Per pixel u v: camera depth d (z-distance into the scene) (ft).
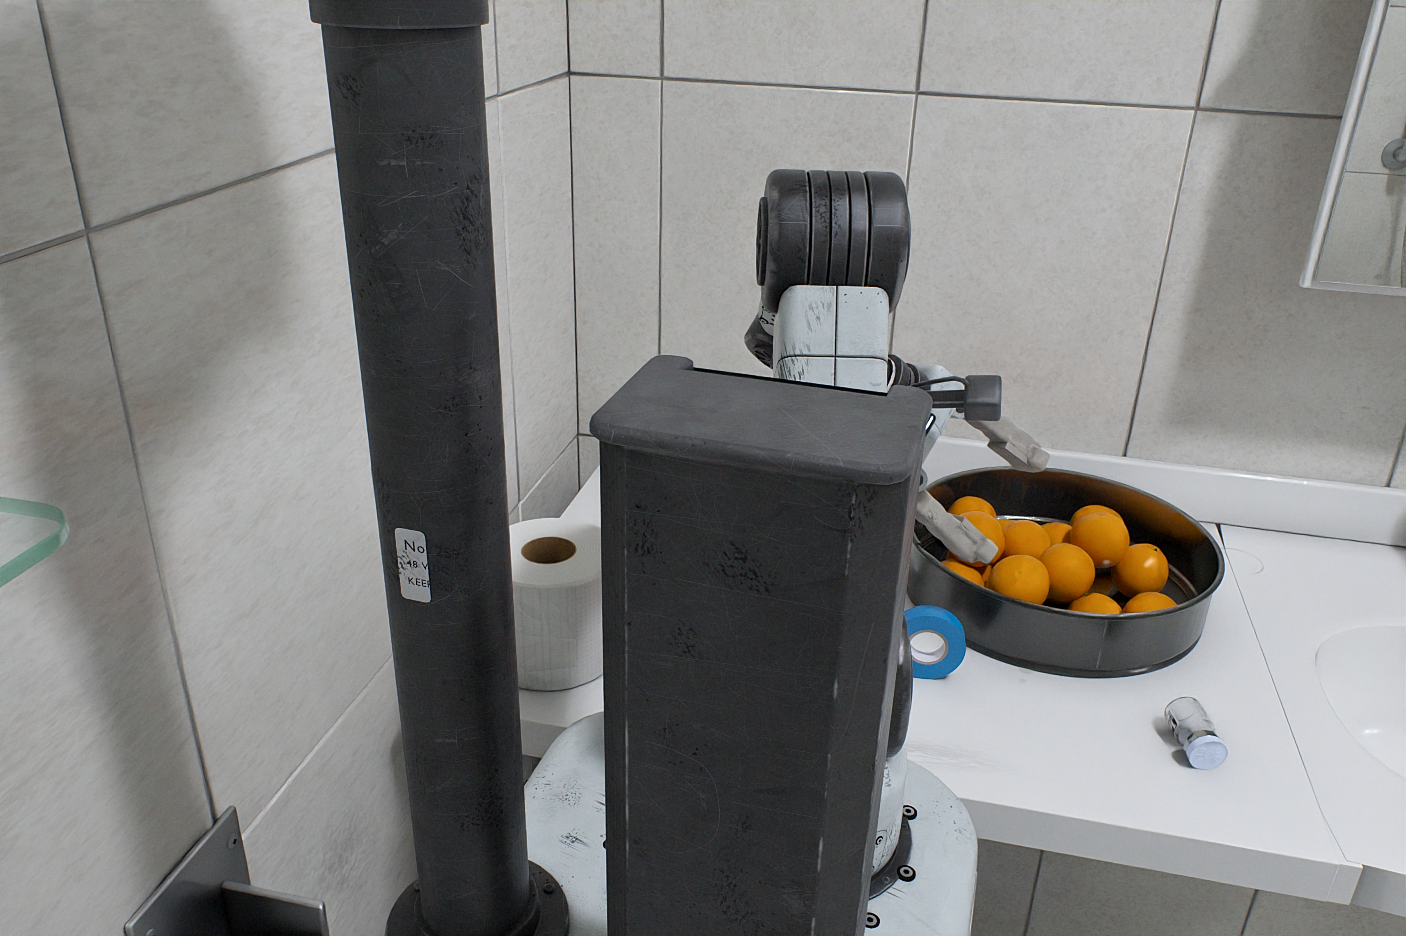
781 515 1.092
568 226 3.939
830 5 3.484
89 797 1.935
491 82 3.172
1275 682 3.041
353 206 1.258
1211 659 3.130
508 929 1.755
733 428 1.111
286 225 2.296
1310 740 2.824
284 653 2.484
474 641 1.504
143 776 2.068
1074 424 3.865
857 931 1.361
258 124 2.160
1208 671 3.079
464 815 1.622
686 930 1.370
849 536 1.080
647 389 1.198
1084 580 3.093
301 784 2.625
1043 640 3.008
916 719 2.859
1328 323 3.539
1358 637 3.330
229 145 2.084
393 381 1.333
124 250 1.860
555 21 3.587
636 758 1.278
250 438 2.264
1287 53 3.255
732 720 1.214
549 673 2.892
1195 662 3.115
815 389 1.210
